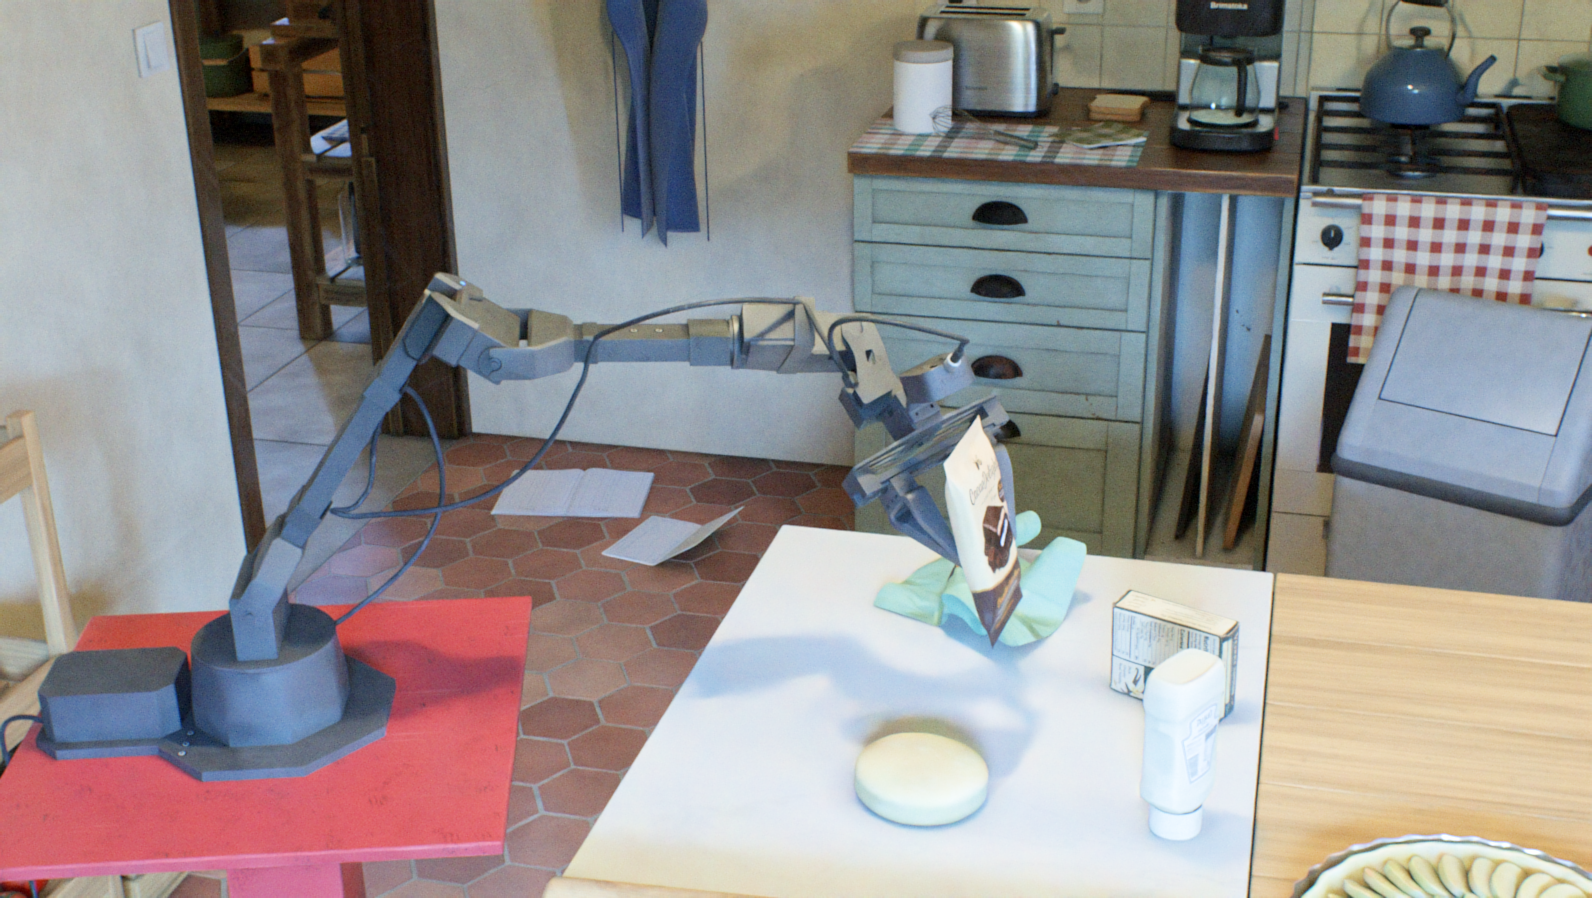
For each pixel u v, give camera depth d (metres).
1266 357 3.929
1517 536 2.803
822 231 4.289
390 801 1.601
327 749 1.659
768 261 4.349
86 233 3.165
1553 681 1.763
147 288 3.347
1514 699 1.734
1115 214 3.523
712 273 4.394
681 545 4.078
